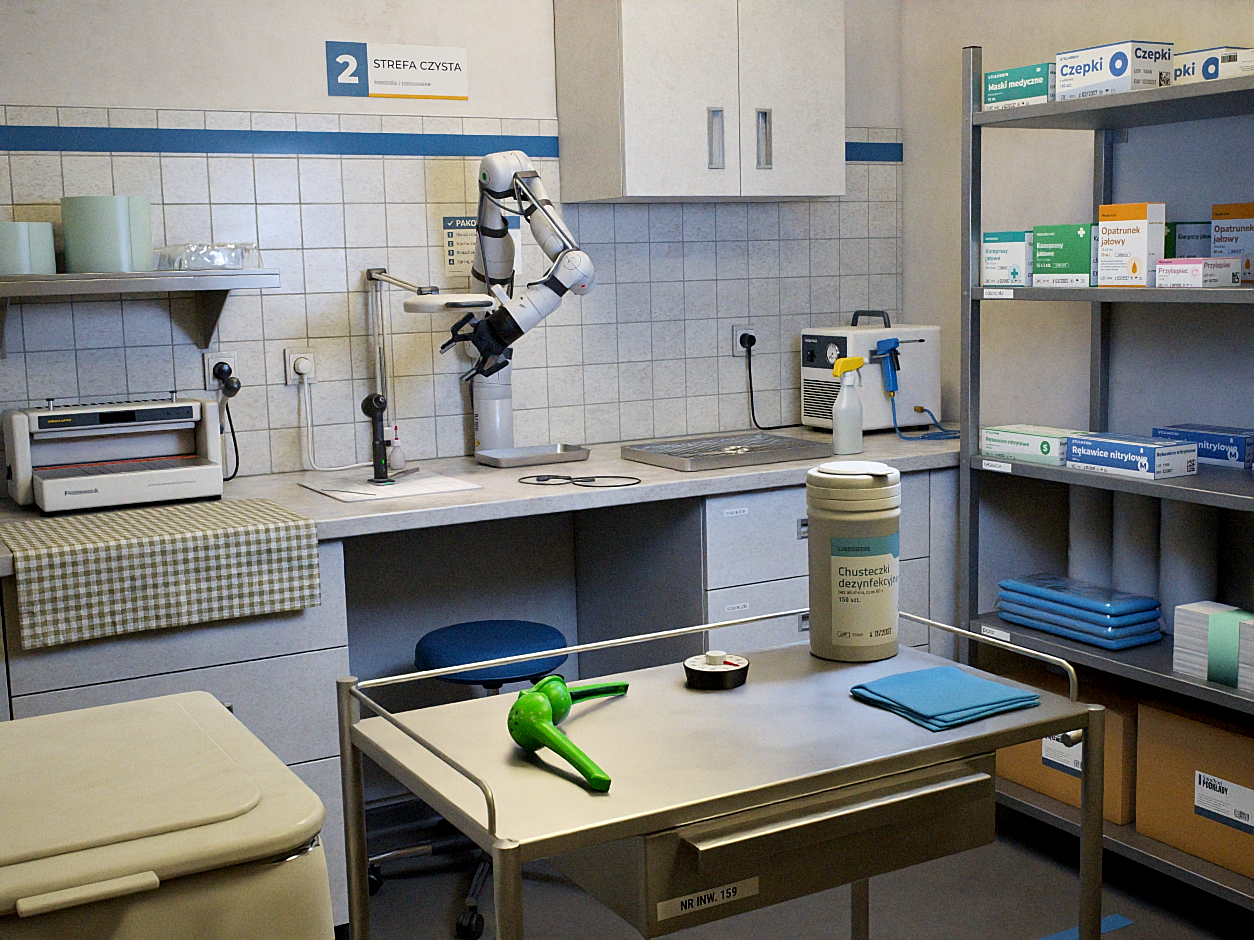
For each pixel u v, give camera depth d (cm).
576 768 148.6
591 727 165.5
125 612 259.2
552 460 343.5
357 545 348.0
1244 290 272.0
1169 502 323.8
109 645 262.0
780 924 307.8
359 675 351.6
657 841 141.3
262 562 270.1
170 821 120.9
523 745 156.1
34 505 301.3
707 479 316.3
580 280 313.3
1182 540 322.4
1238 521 330.3
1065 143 364.3
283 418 338.3
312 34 333.1
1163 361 344.3
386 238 345.9
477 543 363.0
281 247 334.0
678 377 388.6
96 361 317.2
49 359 312.5
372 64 340.4
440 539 358.1
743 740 159.7
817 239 405.9
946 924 305.9
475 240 356.5
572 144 358.3
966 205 333.0
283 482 324.7
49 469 298.1
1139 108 298.2
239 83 326.4
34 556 251.1
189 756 136.9
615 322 377.8
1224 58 279.6
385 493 303.1
